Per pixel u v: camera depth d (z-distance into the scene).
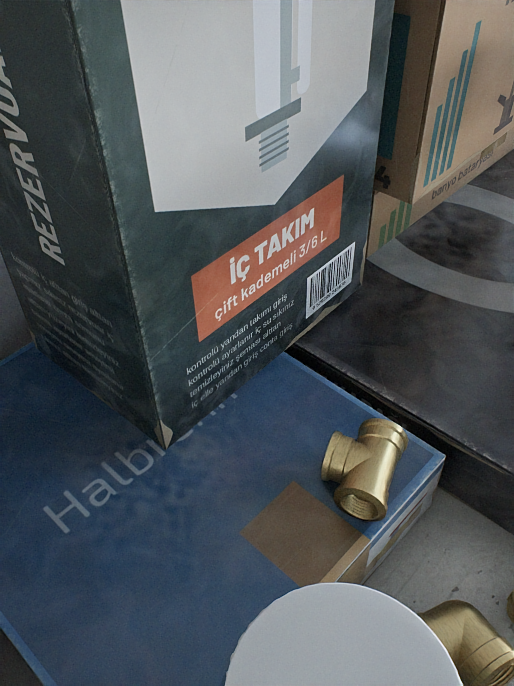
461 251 0.525
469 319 0.467
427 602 0.375
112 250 0.293
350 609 0.233
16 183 0.324
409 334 0.457
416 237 0.541
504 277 0.500
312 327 0.465
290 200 0.368
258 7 0.281
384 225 0.517
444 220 0.557
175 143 0.280
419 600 0.376
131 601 0.325
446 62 0.404
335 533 0.348
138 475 0.378
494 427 0.396
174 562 0.339
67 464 0.385
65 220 0.309
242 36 0.281
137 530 0.352
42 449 0.393
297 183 0.365
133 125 0.258
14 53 0.257
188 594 0.326
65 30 0.226
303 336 0.458
